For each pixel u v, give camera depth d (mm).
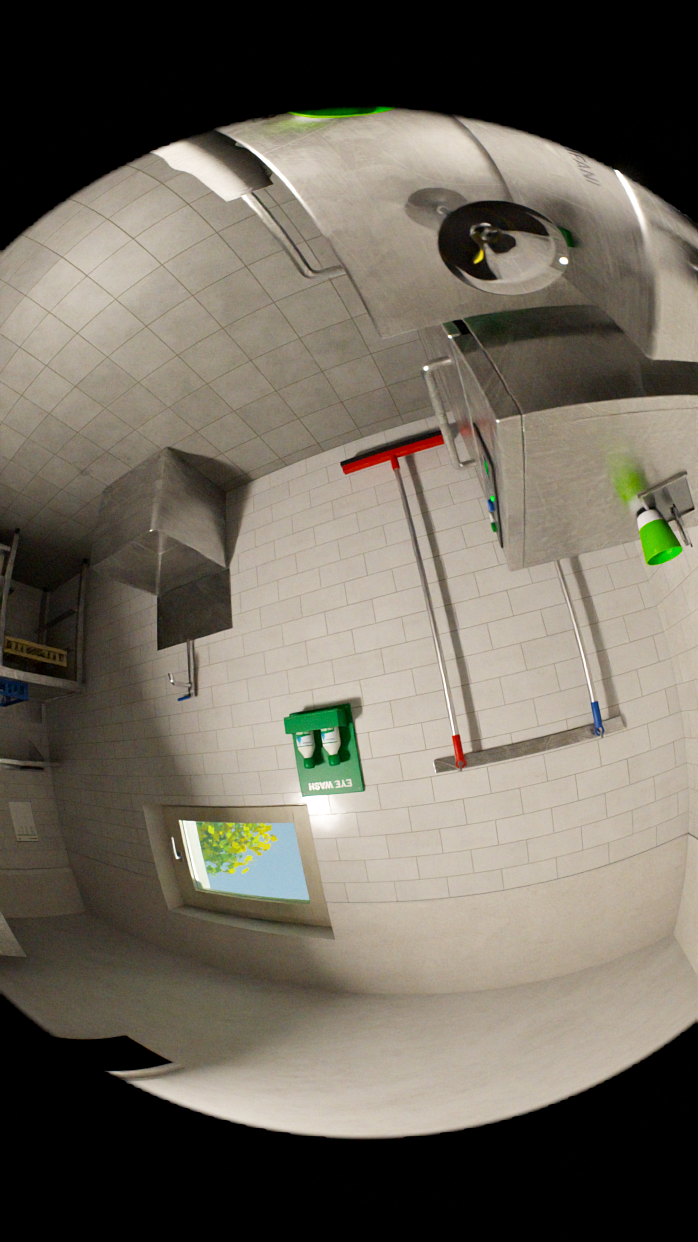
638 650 1227
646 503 569
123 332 924
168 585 1994
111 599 2188
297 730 1487
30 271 332
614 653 1258
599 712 1175
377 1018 963
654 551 569
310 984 1281
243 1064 524
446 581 1526
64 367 936
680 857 954
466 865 1257
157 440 1529
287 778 1557
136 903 1679
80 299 671
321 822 1470
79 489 1646
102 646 2131
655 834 1034
